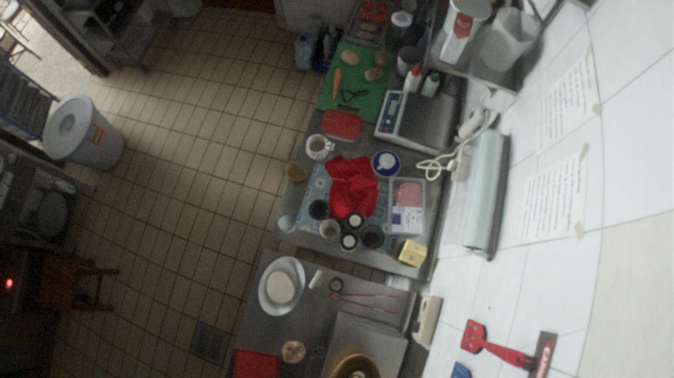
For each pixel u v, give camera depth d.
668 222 0.228
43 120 2.200
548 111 0.573
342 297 1.192
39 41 2.736
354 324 0.929
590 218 0.376
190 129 2.323
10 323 1.366
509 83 0.766
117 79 2.486
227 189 2.191
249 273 2.034
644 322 0.222
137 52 2.357
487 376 0.507
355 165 1.330
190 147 2.282
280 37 2.554
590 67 0.431
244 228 2.116
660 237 0.235
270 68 2.464
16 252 1.444
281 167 2.232
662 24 0.252
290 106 2.364
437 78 1.274
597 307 0.306
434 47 0.794
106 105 2.411
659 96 0.264
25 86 1.920
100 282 1.816
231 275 2.029
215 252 2.070
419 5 1.595
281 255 1.236
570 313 0.356
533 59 0.688
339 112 1.334
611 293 0.290
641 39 0.298
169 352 1.871
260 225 2.121
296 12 2.356
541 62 0.639
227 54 2.515
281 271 1.194
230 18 2.636
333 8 2.216
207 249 2.075
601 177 0.370
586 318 0.319
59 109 1.807
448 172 1.284
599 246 0.340
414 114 1.302
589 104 0.426
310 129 1.382
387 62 1.462
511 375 0.435
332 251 1.240
